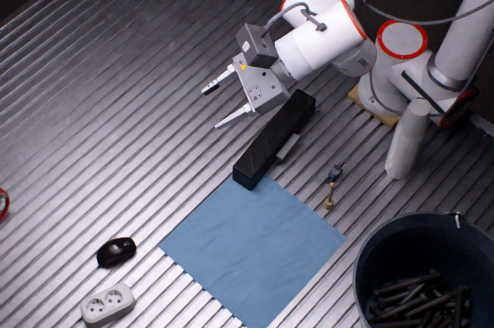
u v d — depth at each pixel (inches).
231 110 79.29
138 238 72.16
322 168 76.62
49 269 70.54
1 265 70.67
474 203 74.81
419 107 67.58
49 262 71.10
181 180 75.22
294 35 52.65
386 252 65.79
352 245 72.61
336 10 51.63
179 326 68.10
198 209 73.66
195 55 82.63
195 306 69.01
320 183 75.25
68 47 82.93
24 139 77.25
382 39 72.52
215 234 72.42
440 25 130.41
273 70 53.41
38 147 76.82
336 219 73.38
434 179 75.63
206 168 76.45
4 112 79.03
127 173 75.52
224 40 83.67
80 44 83.15
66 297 69.54
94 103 79.49
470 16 63.59
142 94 80.11
